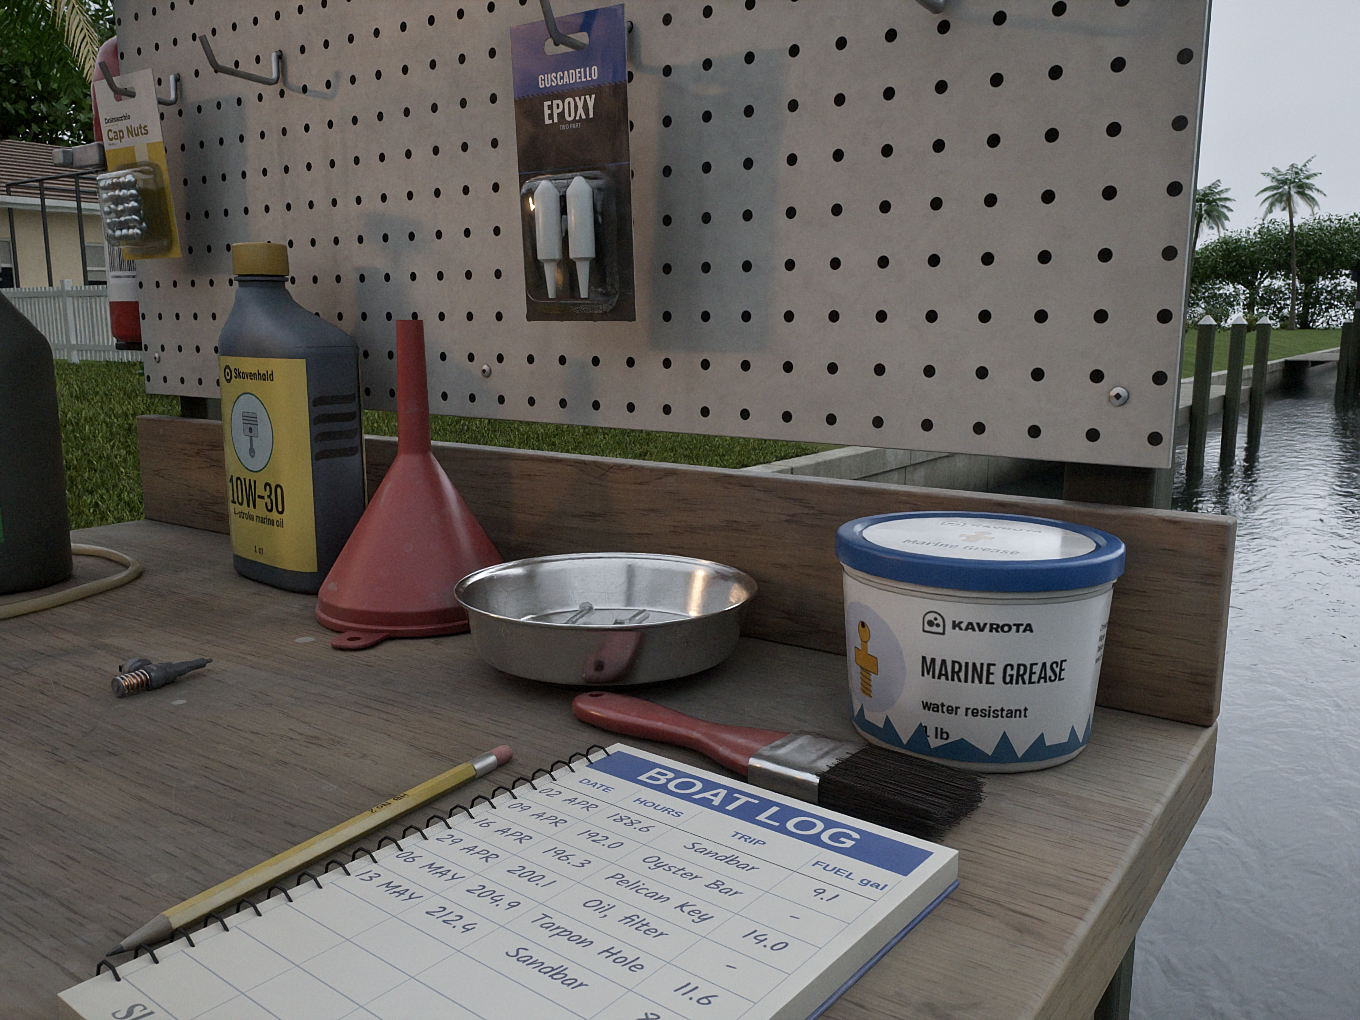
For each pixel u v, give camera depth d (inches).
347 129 28.59
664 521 24.50
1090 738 17.99
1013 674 16.06
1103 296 18.32
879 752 16.17
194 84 32.17
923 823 14.29
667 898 12.17
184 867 13.71
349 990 10.49
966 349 19.81
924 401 20.41
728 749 16.44
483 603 22.31
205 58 31.69
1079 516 19.17
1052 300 18.81
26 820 14.99
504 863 12.94
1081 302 18.54
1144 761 17.05
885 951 11.83
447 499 24.74
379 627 23.43
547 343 25.62
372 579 23.74
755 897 12.19
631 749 16.38
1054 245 18.66
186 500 35.81
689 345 23.30
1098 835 14.60
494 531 27.69
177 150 33.14
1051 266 18.74
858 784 14.99
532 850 13.26
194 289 33.65
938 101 19.47
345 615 23.74
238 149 31.39
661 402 23.94
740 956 11.06
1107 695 19.33
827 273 21.20
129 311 36.52
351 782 16.23
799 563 22.62
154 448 36.50
